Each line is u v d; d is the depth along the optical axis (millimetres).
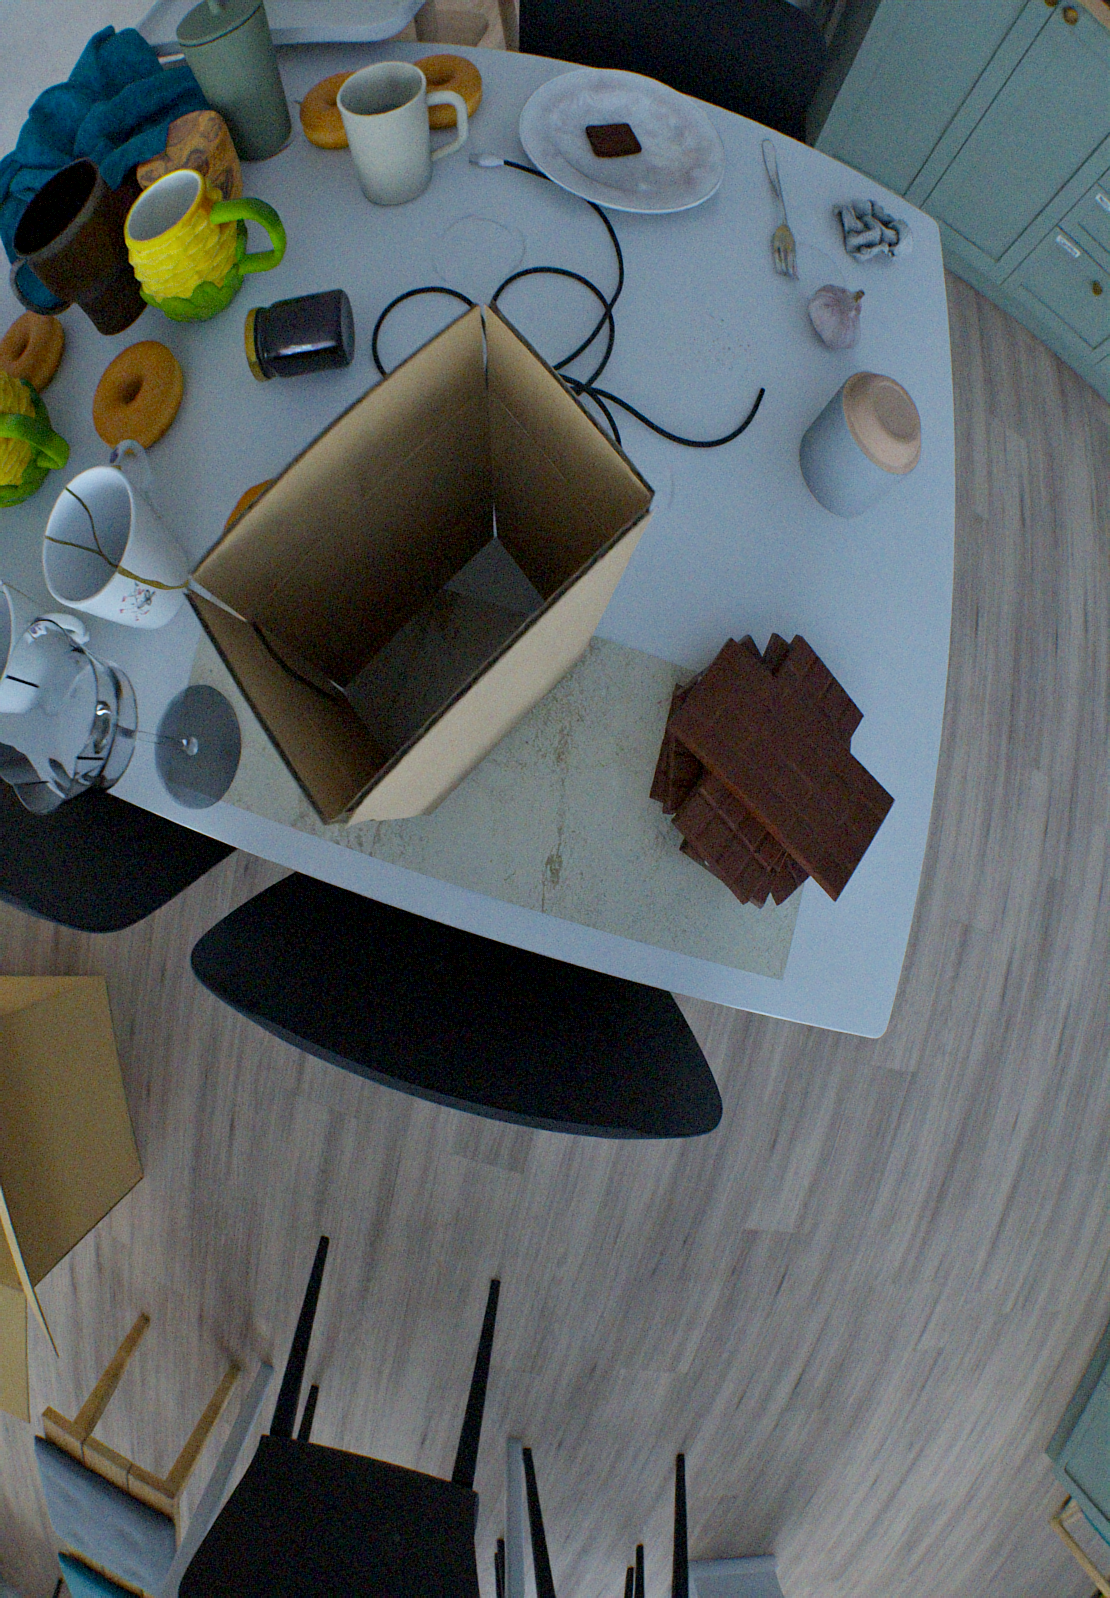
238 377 421
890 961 413
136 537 322
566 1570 1095
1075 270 916
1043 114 633
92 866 444
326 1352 1118
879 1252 1139
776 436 425
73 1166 892
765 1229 1140
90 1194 920
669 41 473
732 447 424
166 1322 1112
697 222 431
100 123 348
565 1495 1108
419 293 423
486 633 416
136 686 413
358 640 367
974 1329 1131
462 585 418
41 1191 784
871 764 418
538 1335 1127
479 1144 1141
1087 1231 1142
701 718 376
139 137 345
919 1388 1124
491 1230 1135
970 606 1191
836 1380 1126
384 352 423
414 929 561
